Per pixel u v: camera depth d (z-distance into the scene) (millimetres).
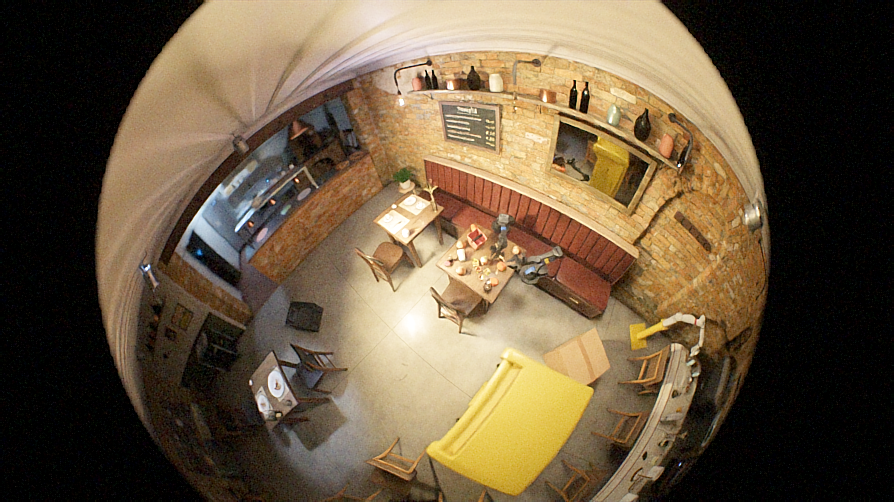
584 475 500
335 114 3729
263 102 820
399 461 1367
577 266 1968
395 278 2875
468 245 2076
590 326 1902
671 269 1070
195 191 1200
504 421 724
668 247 1033
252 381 1408
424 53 1451
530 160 1832
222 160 1420
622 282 1830
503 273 1821
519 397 788
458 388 1882
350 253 3318
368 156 3497
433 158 2756
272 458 1093
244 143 1146
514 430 676
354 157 3506
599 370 1212
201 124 228
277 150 4494
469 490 1001
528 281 1712
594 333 1446
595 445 912
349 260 3231
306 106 2063
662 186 791
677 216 777
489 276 1832
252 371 2148
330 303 2802
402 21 364
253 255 2494
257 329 2679
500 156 2082
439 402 1812
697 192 455
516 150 1865
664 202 838
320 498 761
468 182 2584
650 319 1511
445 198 2997
